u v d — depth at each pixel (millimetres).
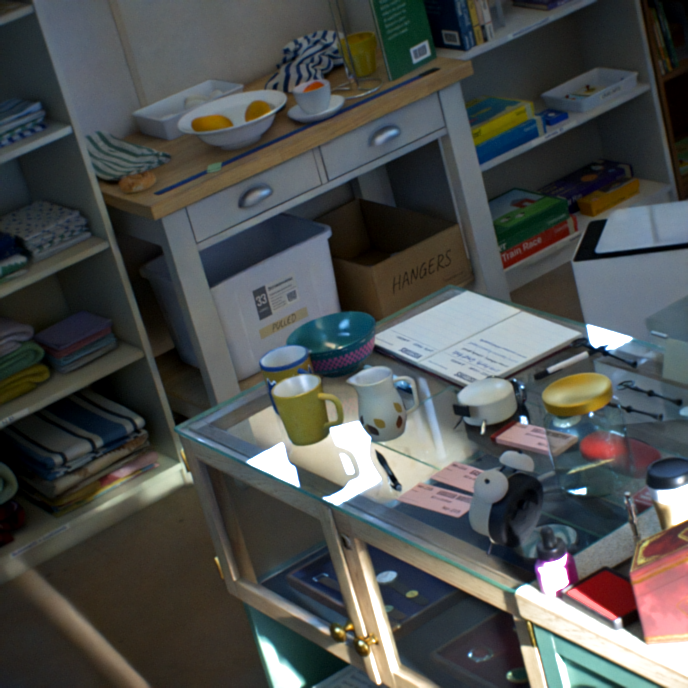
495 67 5921
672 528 2336
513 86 5973
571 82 5982
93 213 4860
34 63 4761
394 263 5198
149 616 4579
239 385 5086
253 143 4941
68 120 4741
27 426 5158
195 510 5006
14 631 4670
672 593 2304
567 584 2483
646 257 4624
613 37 5941
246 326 5074
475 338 3231
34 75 4792
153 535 4938
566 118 5791
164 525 4973
